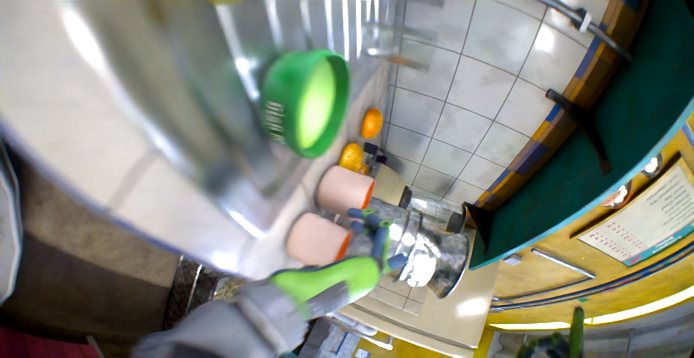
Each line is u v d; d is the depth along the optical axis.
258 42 0.142
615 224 0.399
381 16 0.338
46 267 0.336
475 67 0.420
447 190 0.837
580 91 0.282
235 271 0.219
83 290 0.511
